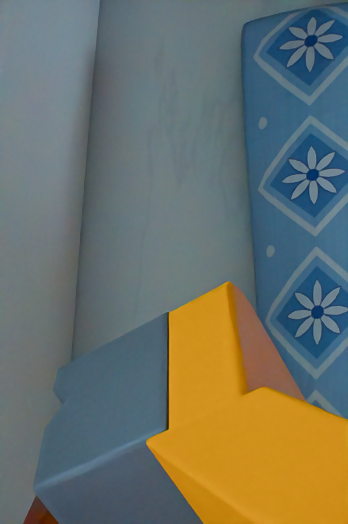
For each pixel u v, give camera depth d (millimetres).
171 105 328
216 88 323
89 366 61
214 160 320
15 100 277
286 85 293
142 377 55
